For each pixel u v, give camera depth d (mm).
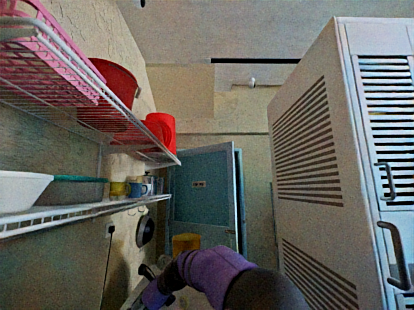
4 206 354
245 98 2420
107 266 1018
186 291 989
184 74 1913
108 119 697
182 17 1370
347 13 1366
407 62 538
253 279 198
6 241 514
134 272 1504
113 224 1180
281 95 940
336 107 546
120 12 1320
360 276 468
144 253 1750
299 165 764
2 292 538
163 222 2198
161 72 1889
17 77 433
